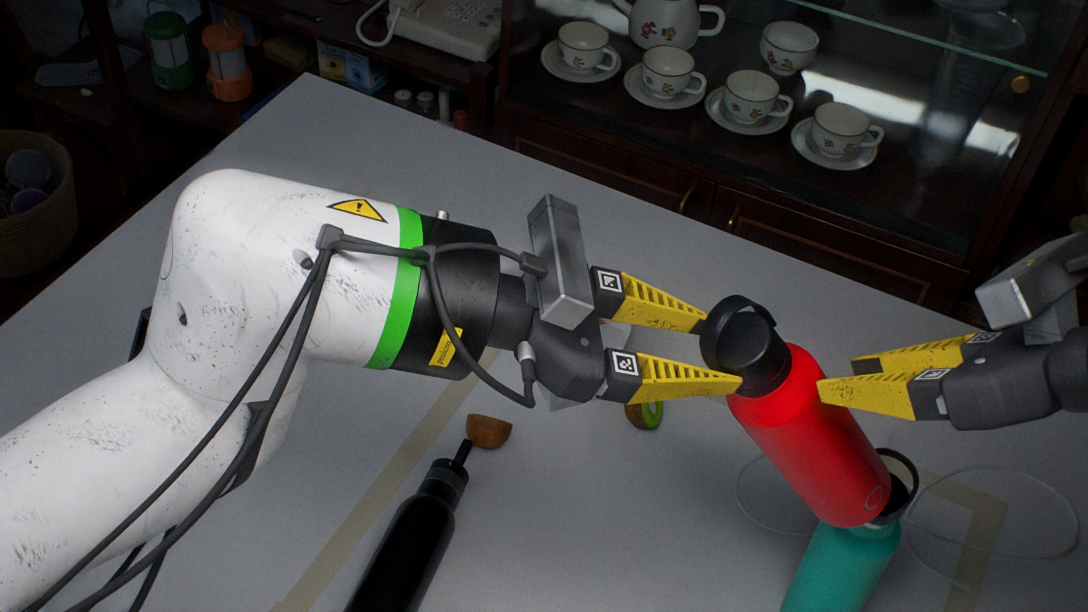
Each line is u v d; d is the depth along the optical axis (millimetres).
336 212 639
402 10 1933
